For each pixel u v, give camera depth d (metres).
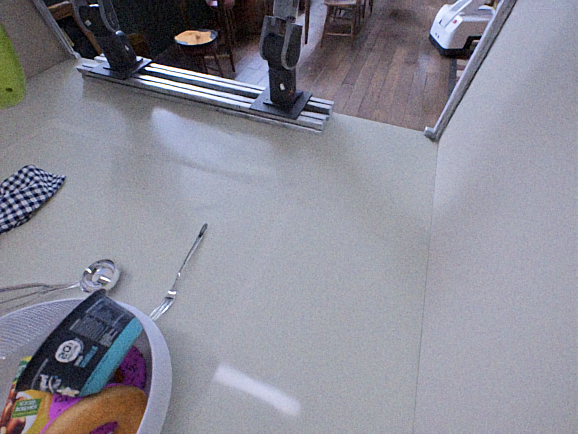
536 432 0.173
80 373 0.232
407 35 3.441
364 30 3.533
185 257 0.482
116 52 0.777
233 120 0.736
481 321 0.267
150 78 0.793
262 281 0.455
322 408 0.350
